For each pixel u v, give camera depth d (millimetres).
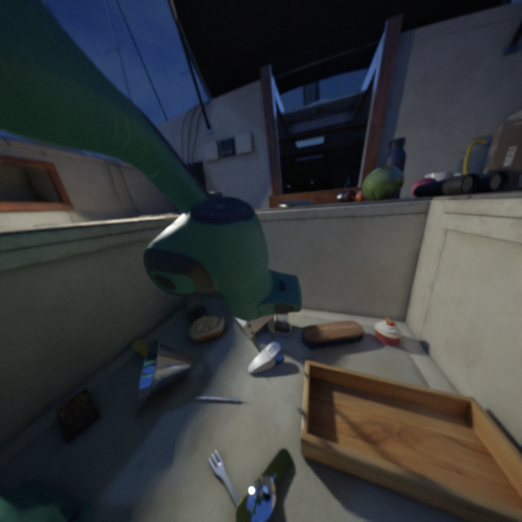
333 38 1290
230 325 627
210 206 183
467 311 345
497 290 290
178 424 344
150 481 272
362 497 243
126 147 207
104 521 239
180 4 905
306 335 501
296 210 593
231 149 1211
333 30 1228
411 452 275
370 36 1291
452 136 849
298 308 246
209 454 298
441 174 649
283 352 494
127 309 549
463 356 352
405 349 473
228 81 1434
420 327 495
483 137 816
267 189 1229
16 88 123
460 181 445
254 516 223
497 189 455
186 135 1313
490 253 303
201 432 328
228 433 324
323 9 1084
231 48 1239
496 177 448
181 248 195
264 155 1168
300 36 1249
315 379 401
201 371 454
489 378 299
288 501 244
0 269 315
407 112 877
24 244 340
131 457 301
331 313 653
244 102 1113
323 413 335
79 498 261
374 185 542
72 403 383
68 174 774
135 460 297
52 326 392
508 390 270
